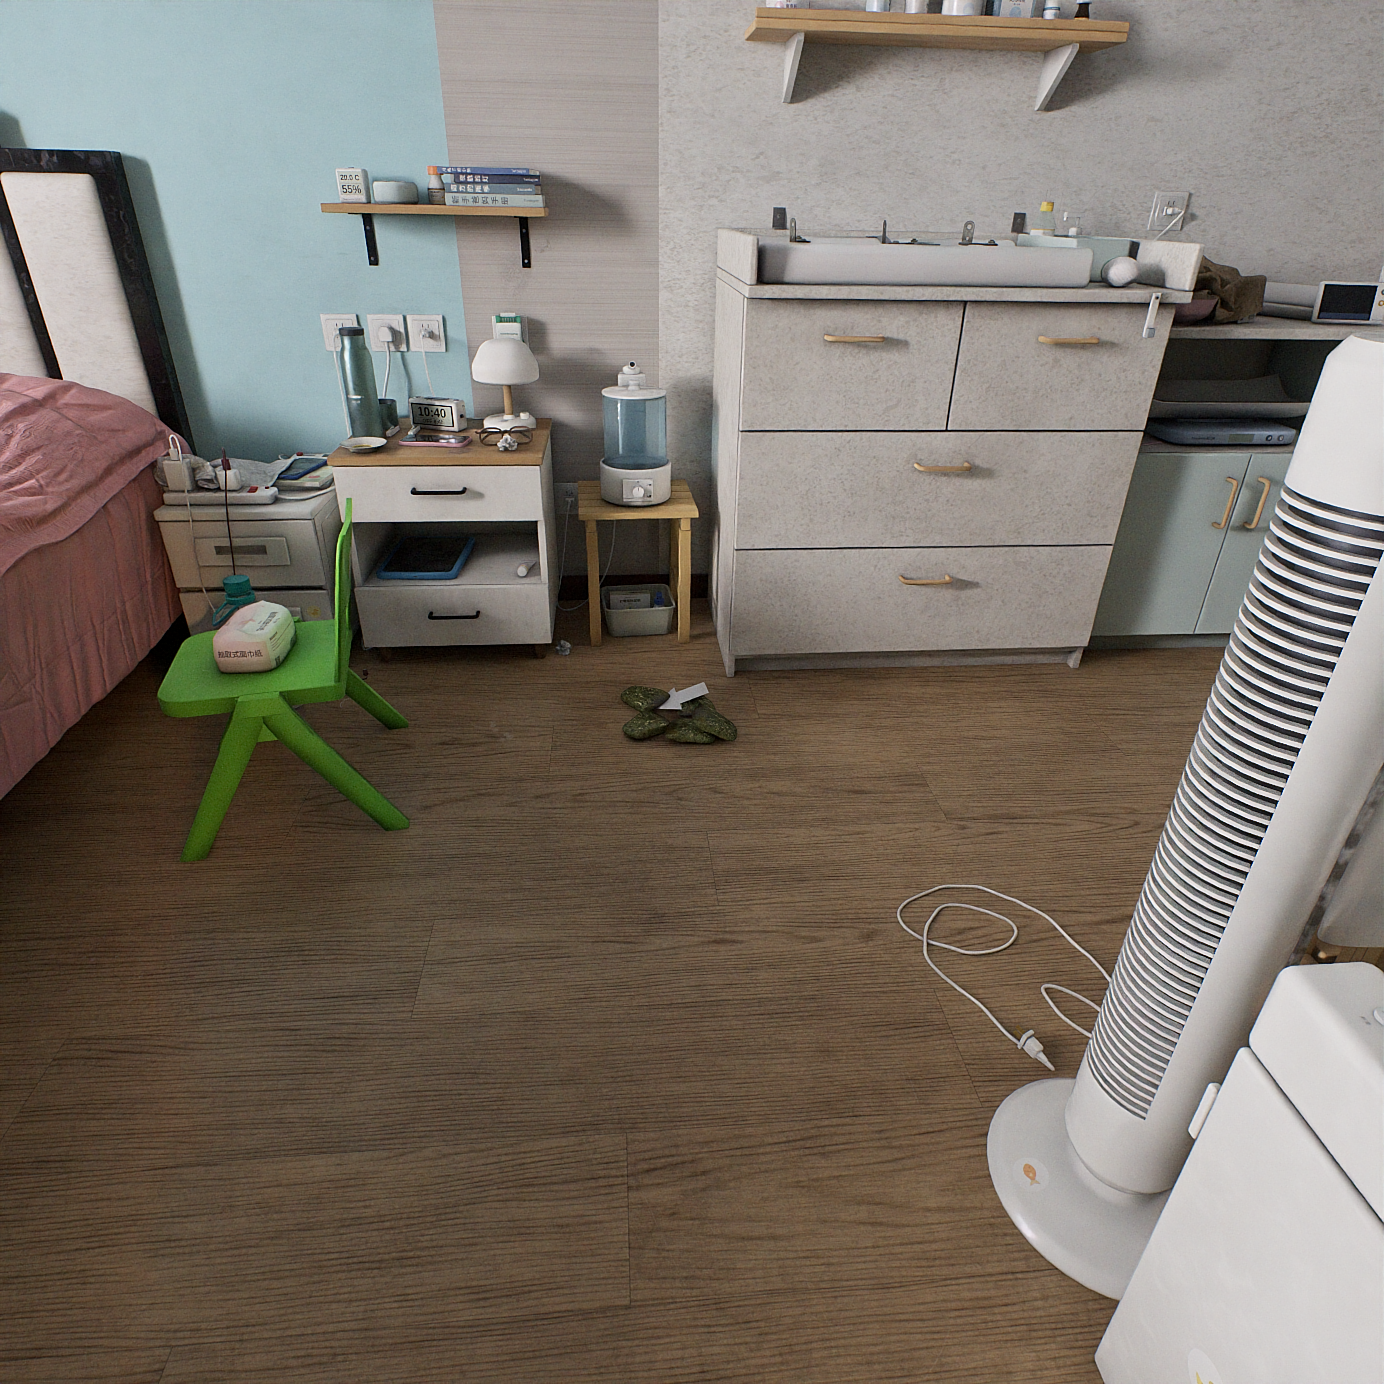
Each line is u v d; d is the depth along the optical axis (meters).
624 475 2.104
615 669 2.175
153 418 1.998
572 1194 1.026
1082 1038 1.233
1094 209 2.174
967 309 1.767
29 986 1.278
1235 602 2.235
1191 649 2.338
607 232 2.103
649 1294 0.934
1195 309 1.887
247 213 2.019
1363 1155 0.547
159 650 2.217
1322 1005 0.584
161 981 1.290
